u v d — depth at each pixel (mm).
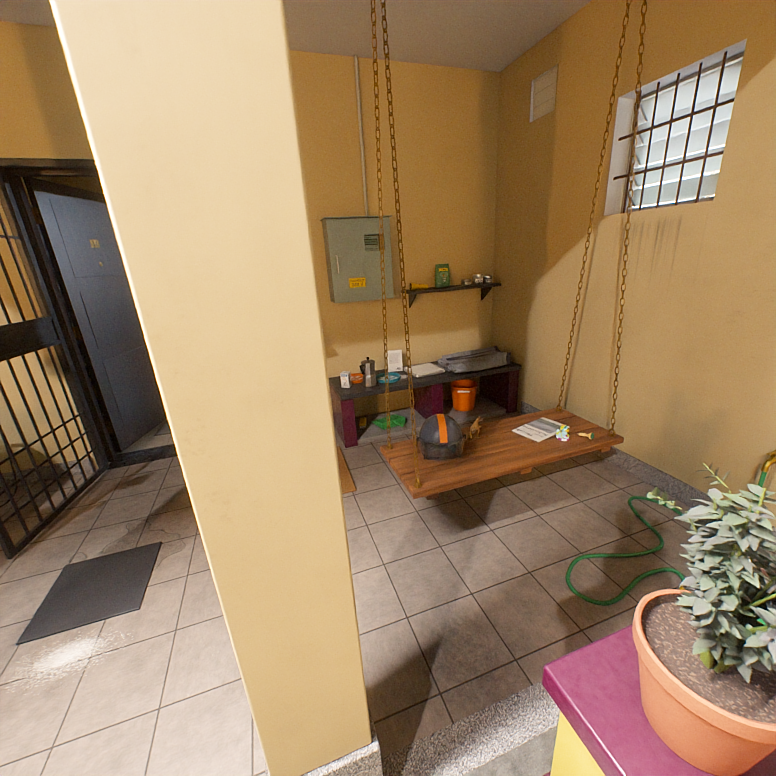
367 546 1894
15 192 2273
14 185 2262
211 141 437
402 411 3421
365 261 2801
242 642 667
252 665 690
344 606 721
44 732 1196
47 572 1850
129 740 1163
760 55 1481
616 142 2126
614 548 1786
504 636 1410
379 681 1285
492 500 2185
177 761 1106
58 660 1418
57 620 1574
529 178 2774
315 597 691
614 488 2224
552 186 2582
